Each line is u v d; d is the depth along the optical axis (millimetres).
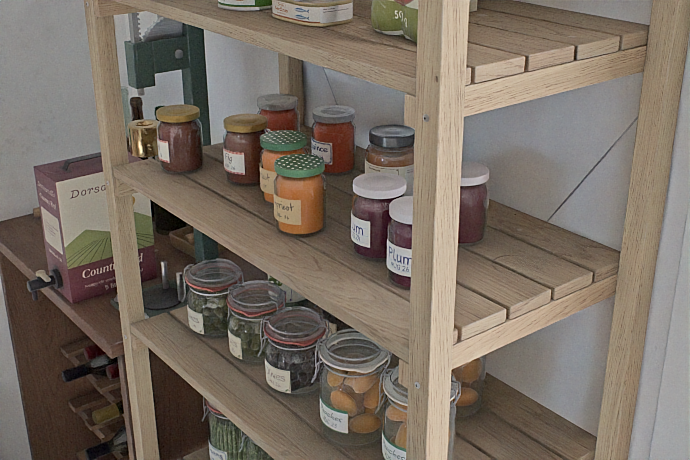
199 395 1891
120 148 1551
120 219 1594
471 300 1112
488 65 942
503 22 1135
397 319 1070
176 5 1250
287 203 1259
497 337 1098
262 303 1504
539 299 1127
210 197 1422
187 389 1867
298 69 1724
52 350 2442
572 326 1358
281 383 1447
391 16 1049
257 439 1369
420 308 968
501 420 1409
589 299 1194
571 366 1380
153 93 2282
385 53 985
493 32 1080
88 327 1792
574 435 1362
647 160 1134
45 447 2524
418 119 895
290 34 1075
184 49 1697
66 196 1786
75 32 2238
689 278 1157
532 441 1350
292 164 1260
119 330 1771
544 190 1335
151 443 1792
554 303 1148
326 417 1331
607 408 1289
